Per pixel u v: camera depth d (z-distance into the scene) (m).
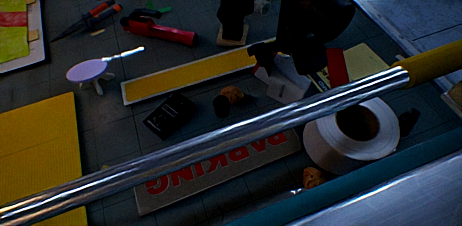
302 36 0.419
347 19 0.359
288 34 0.418
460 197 0.133
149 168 0.217
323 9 0.340
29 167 0.541
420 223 0.128
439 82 0.618
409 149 0.345
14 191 0.516
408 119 0.533
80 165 0.539
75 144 0.564
